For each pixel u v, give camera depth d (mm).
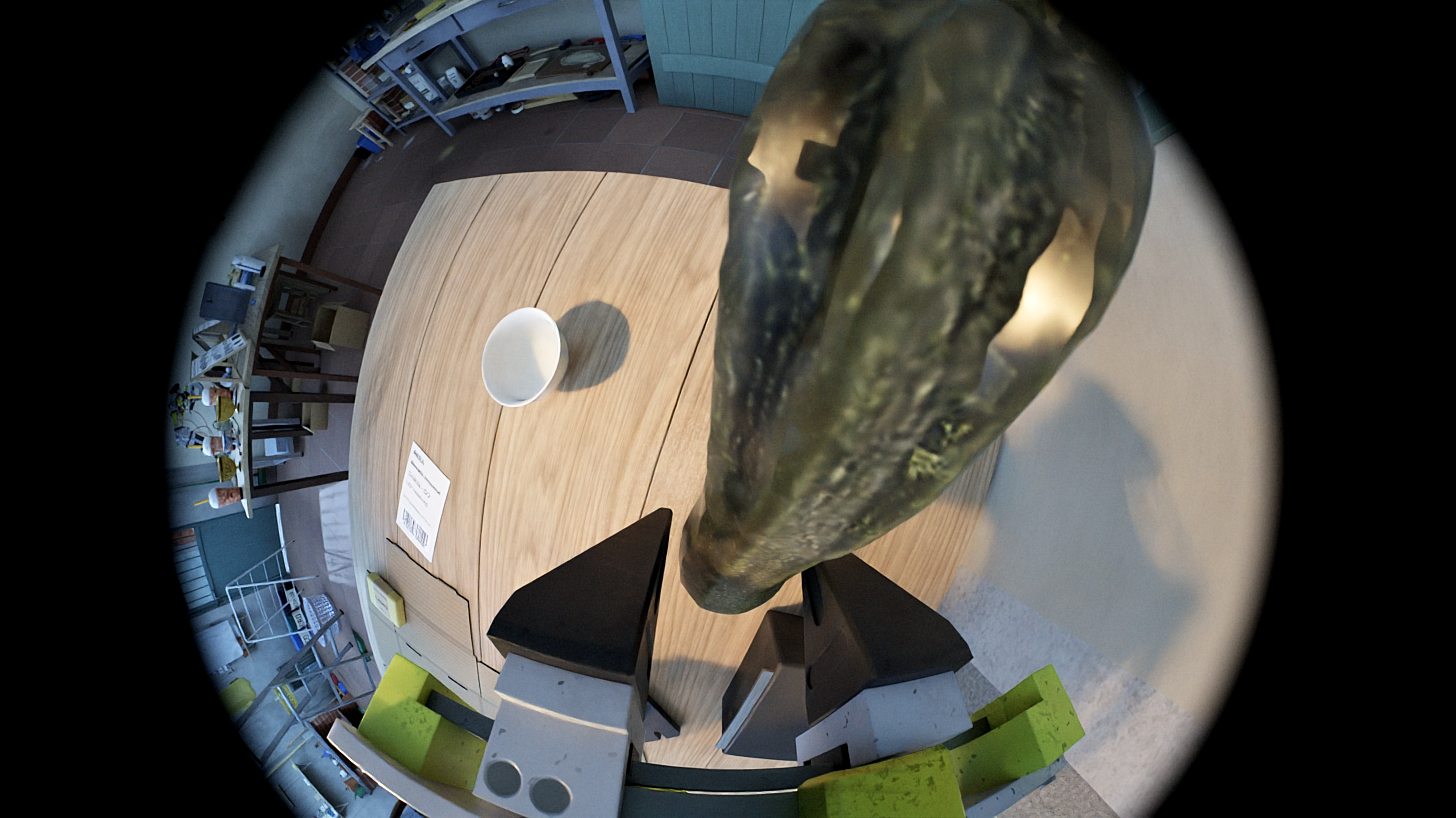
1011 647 160
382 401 238
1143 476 88
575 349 238
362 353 1035
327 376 744
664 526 88
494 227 224
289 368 538
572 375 239
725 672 263
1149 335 81
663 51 590
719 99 862
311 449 1080
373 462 244
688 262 232
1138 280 81
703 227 229
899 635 53
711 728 272
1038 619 147
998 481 247
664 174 996
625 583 61
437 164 924
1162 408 75
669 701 267
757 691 185
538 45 622
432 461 245
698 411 243
